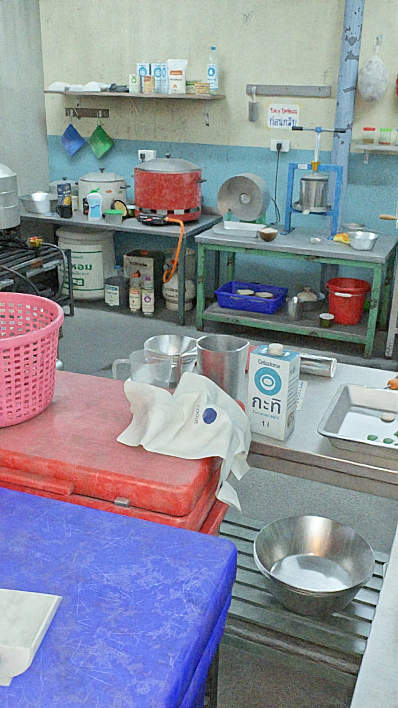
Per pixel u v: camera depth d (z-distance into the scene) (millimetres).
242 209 4414
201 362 1536
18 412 1304
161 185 4402
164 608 874
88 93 4694
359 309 4168
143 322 4601
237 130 4640
